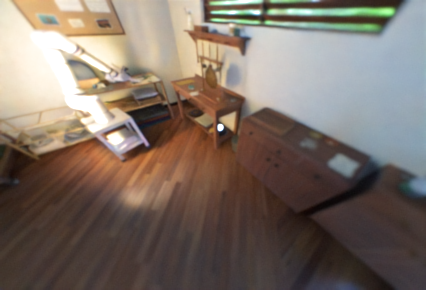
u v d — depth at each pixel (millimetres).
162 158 1945
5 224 1303
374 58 754
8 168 1571
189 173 1769
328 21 876
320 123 1145
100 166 1820
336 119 1040
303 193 1156
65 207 1428
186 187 1624
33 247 1181
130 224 1326
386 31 683
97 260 1128
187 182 1673
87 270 1082
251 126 1257
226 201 1511
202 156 1989
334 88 957
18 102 1718
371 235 940
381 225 855
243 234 1285
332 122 1071
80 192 1551
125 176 1716
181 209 1439
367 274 1101
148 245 1208
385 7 701
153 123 2493
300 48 997
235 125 2023
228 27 1383
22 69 1582
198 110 2613
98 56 1884
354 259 1168
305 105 1168
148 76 2210
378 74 771
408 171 870
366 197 840
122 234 1264
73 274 1064
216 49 1581
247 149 1505
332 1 806
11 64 1518
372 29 774
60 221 1332
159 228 1306
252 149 1429
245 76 1522
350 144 1049
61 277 1051
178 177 1722
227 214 1412
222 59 1671
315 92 1061
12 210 1396
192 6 1627
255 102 1596
